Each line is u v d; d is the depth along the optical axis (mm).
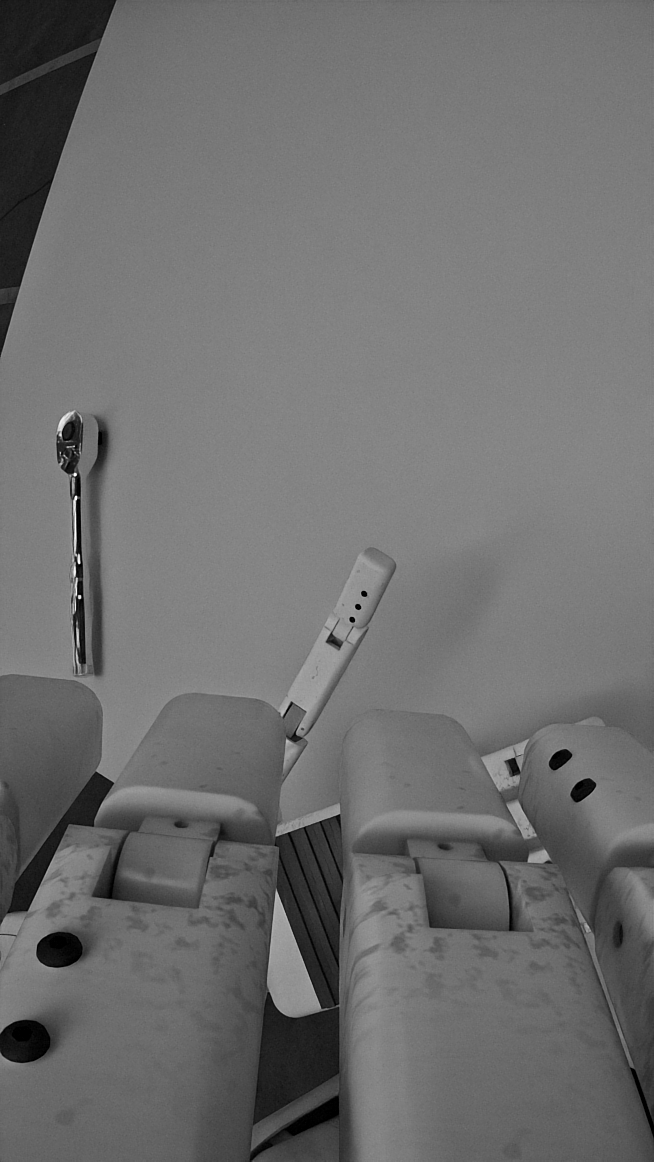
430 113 434
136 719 524
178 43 595
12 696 79
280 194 500
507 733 369
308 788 434
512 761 303
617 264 359
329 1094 357
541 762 82
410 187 437
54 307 645
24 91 2457
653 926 50
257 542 476
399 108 448
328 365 459
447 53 431
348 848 65
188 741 72
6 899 58
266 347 490
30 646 607
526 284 387
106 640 551
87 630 539
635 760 76
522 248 391
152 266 571
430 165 430
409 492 417
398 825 61
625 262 357
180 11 602
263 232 505
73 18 2342
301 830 317
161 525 529
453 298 413
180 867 52
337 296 461
